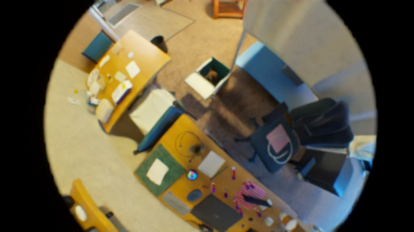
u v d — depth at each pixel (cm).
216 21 154.9
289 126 87.0
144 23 156.7
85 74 75.9
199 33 151.0
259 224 53.8
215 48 147.5
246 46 148.7
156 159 56.2
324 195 122.6
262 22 50.0
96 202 24.9
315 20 26.0
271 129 86.2
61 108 32.0
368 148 87.9
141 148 50.0
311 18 26.7
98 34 59.9
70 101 41.3
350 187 120.9
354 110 36.6
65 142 27.0
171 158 56.6
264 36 59.4
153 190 54.3
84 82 68.1
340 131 38.8
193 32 151.3
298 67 58.9
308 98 117.3
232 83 141.5
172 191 56.6
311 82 56.7
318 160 97.6
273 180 128.4
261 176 129.2
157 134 59.2
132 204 40.1
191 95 139.5
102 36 65.0
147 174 55.1
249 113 137.6
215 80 127.6
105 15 171.1
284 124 86.8
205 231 50.8
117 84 64.4
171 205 52.7
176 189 56.8
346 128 35.0
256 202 49.2
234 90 140.5
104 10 177.2
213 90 109.2
